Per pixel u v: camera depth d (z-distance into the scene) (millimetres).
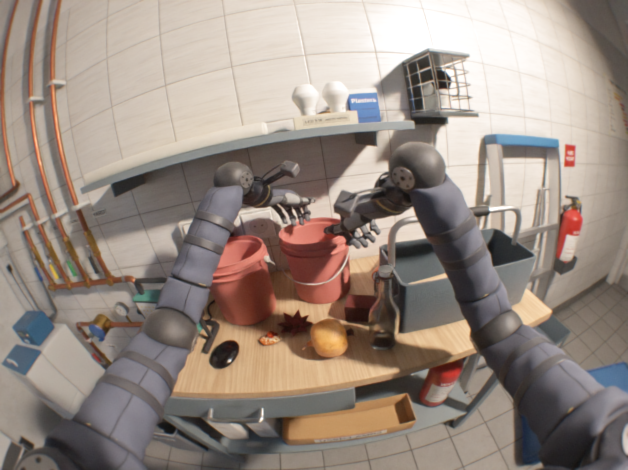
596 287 1253
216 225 403
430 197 274
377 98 575
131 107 575
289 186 736
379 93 629
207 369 482
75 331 960
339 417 874
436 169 264
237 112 628
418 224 823
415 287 452
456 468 609
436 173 266
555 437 85
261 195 481
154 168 479
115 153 630
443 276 606
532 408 142
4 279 761
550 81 576
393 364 442
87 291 846
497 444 640
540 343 202
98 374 992
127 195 696
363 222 403
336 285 638
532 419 133
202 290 382
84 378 870
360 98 578
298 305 670
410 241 613
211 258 397
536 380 161
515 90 611
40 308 852
